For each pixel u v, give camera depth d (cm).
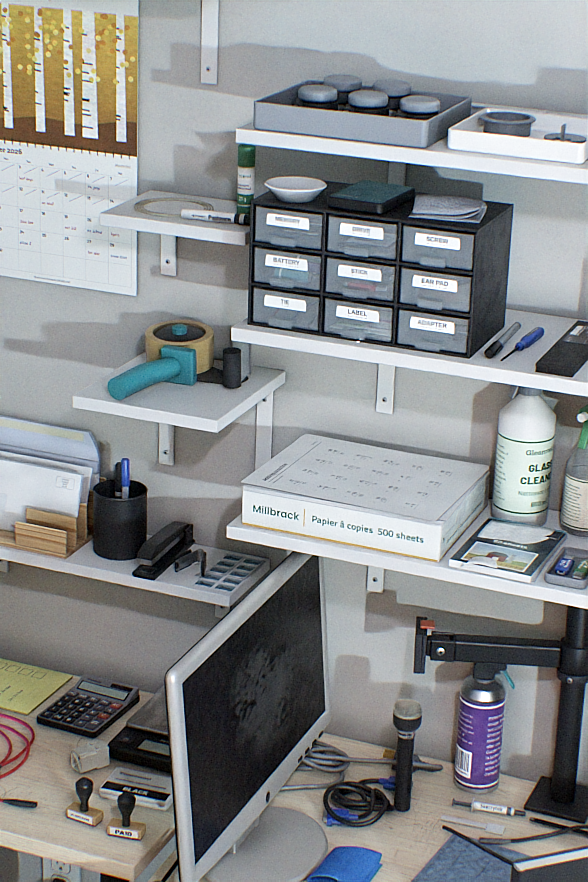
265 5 263.0
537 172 228.6
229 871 255.7
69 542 290.2
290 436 282.6
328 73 262.6
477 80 254.9
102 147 278.9
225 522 291.6
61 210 284.8
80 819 267.8
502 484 261.6
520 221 258.7
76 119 279.1
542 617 276.1
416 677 287.2
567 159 228.6
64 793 275.1
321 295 246.9
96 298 287.9
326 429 279.9
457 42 254.3
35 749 286.5
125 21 271.3
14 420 299.4
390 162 262.6
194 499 292.4
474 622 280.6
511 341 249.3
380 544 253.9
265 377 276.2
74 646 309.9
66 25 275.0
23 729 292.0
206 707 239.1
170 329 277.5
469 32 253.2
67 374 294.1
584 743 279.8
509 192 258.0
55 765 282.3
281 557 289.7
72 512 290.7
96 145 279.2
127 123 276.1
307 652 269.6
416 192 253.6
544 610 275.6
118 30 272.1
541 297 260.9
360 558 254.4
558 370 236.5
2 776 278.3
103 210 282.1
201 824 240.6
